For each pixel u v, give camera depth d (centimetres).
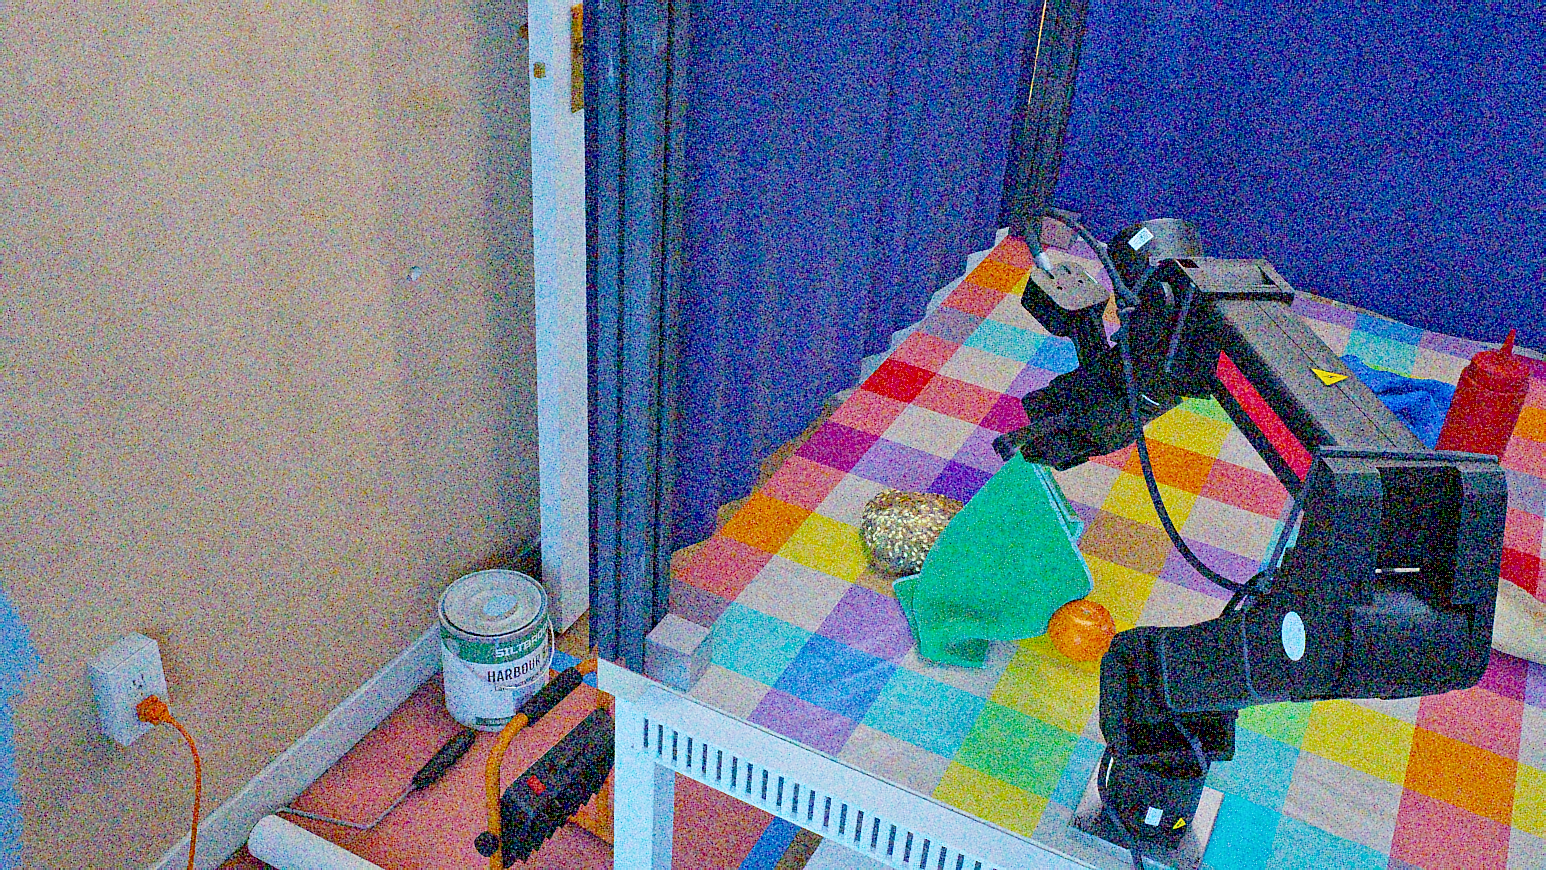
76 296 154.5
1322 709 111.7
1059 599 114.3
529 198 224.8
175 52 156.4
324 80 177.6
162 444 171.9
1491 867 99.3
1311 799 103.6
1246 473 139.4
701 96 101.8
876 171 136.0
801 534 126.2
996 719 108.3
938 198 154.2
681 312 110.2
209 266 170.1
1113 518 131.5
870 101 130.8
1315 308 170.9
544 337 219.7
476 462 234.0
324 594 208.7
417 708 233.0
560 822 197.0
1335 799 103.7
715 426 119.2
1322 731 109.6
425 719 231.1
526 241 227.7
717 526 280.1
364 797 216.6
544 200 207.5
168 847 194.9
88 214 152.7
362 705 223.8
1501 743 109.9
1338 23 158.5
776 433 136.0
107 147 152.3
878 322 152.1
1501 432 124.7
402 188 197.0
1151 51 168.9
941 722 107.7
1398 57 157.6
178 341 169.3
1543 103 152.3
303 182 179.7
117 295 159.3
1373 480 66.6
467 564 241.0
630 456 99.8
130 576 173.7
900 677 111.5
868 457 137.3
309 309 187.7
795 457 136.4
